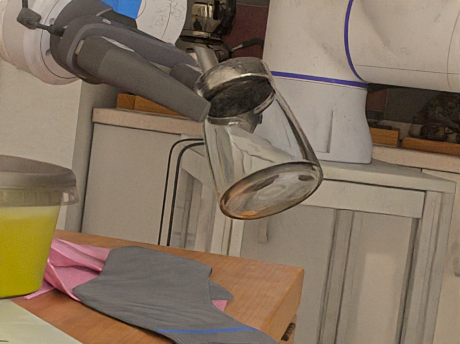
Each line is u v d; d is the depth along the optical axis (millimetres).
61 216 2222
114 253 713
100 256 739
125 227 2316
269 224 2267
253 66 709
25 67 804
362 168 1444
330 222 2247
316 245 2254
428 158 2188
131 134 2301
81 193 2308
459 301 2215
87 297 632
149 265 694
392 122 2780
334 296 1820
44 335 400
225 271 808
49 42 790
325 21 1495
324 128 1526
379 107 2802
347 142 1522
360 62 1487
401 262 2229
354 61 1492
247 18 2842
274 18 1555
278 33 1544
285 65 1533
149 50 777
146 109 2359
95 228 2327
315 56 1517
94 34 728
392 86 2625
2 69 2223
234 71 704
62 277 677
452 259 2212
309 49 1518
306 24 1515
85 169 2312
